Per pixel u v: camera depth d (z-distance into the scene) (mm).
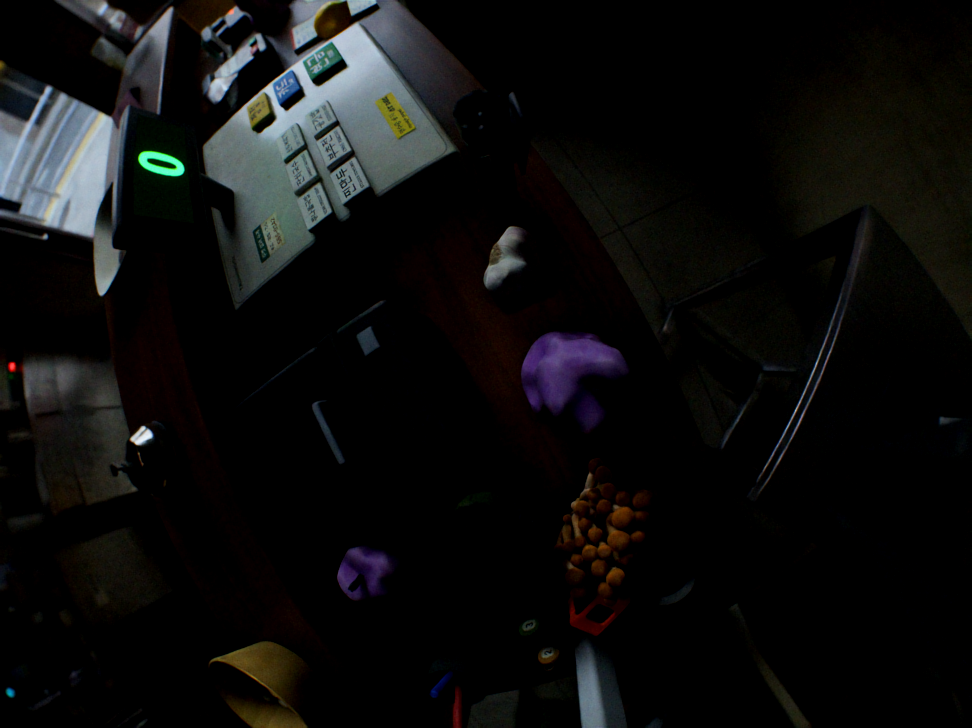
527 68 1183
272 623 239
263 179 307
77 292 1108
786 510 290
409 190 290
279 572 237
